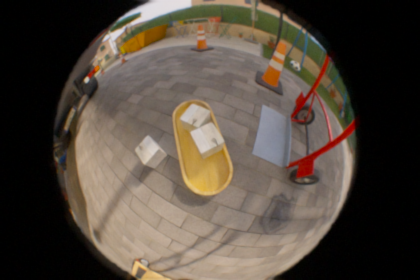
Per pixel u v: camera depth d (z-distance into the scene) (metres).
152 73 0.832
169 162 0.476
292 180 0.358
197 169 0.447
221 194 0.412
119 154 0.503
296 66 0.819
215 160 0.458
